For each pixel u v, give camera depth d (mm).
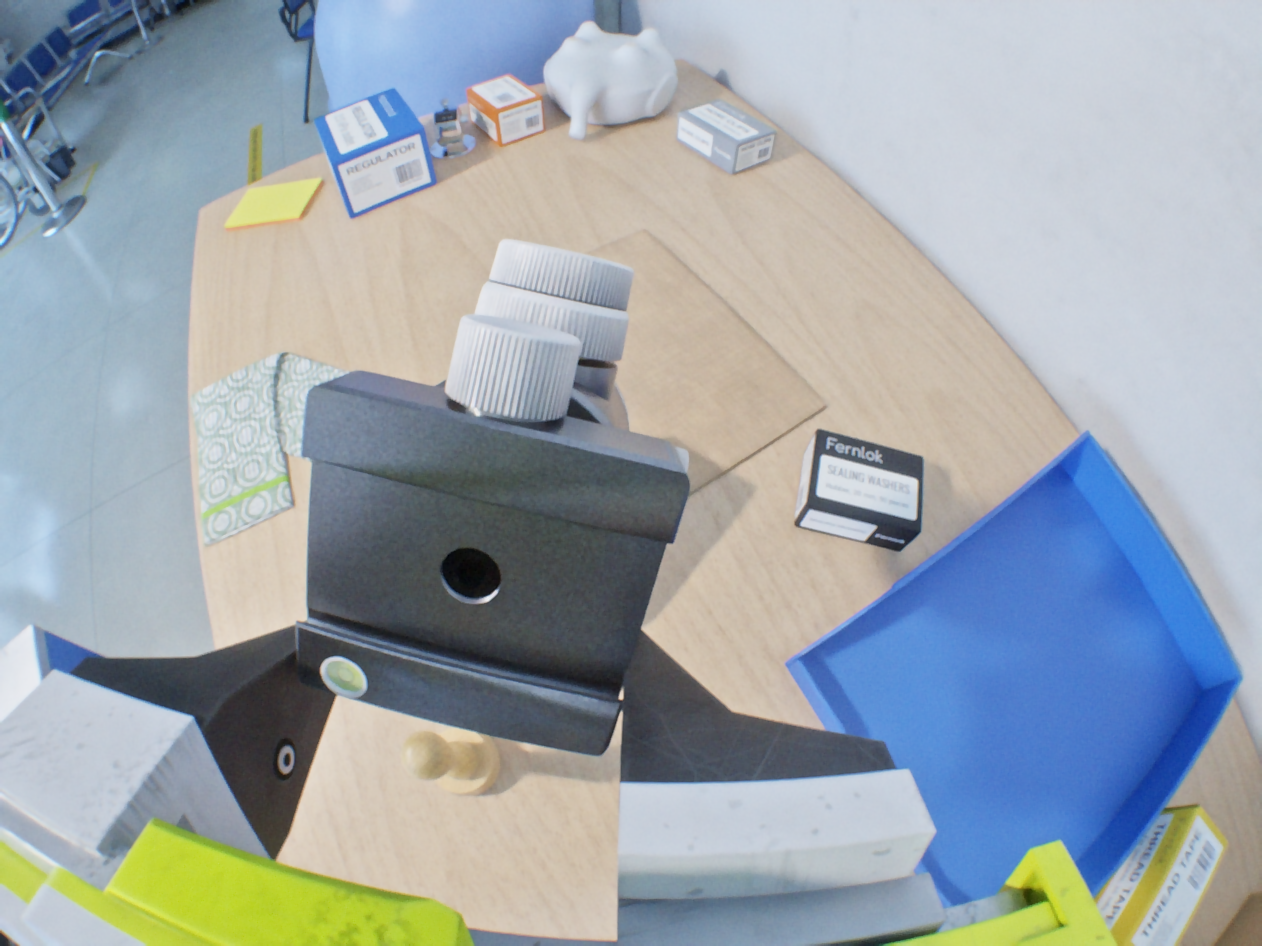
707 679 346
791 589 374
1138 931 196
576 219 543
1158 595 350
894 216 577
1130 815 264
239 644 97
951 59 405
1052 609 358
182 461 1311
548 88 621
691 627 362
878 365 465
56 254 1835
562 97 603
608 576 98
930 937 51
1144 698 319
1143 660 334
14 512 1206
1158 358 351
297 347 466
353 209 541
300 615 355
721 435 424
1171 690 320
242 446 411
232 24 3299
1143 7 219
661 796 65
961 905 58
